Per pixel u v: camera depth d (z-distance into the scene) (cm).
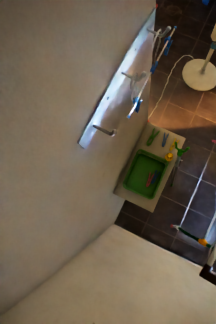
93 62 25.9
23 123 18.6
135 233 171.8
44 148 24.1
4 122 16.2
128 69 40.0
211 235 171.9
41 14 14.2
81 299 48.2
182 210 176.5
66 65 20.8
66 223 45.5
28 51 15.1
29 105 18.3
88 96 29.0
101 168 54.1
